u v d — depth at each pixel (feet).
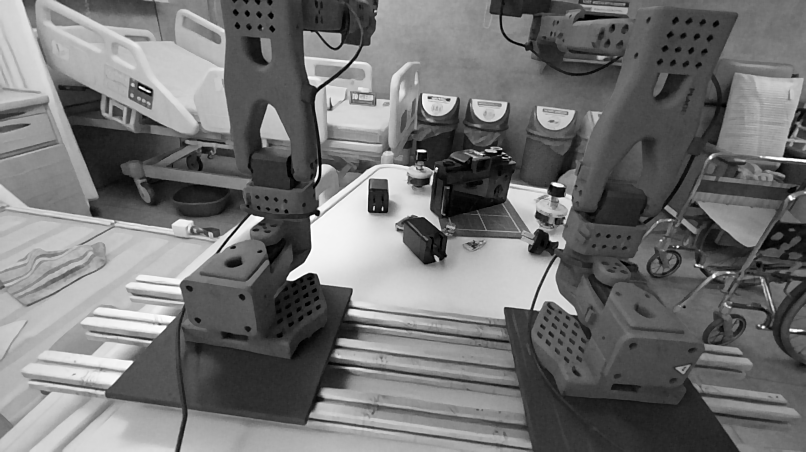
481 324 1.091
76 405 1.005
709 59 0.742
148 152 9.761
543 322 0.991
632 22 0.810
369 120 6.513
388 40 10.895
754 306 5.076
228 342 0.891
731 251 8.088
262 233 0.935
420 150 2.023
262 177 0.961
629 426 0.800
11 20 5.372
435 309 1.217
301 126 0.882
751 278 6.836
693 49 0.737
